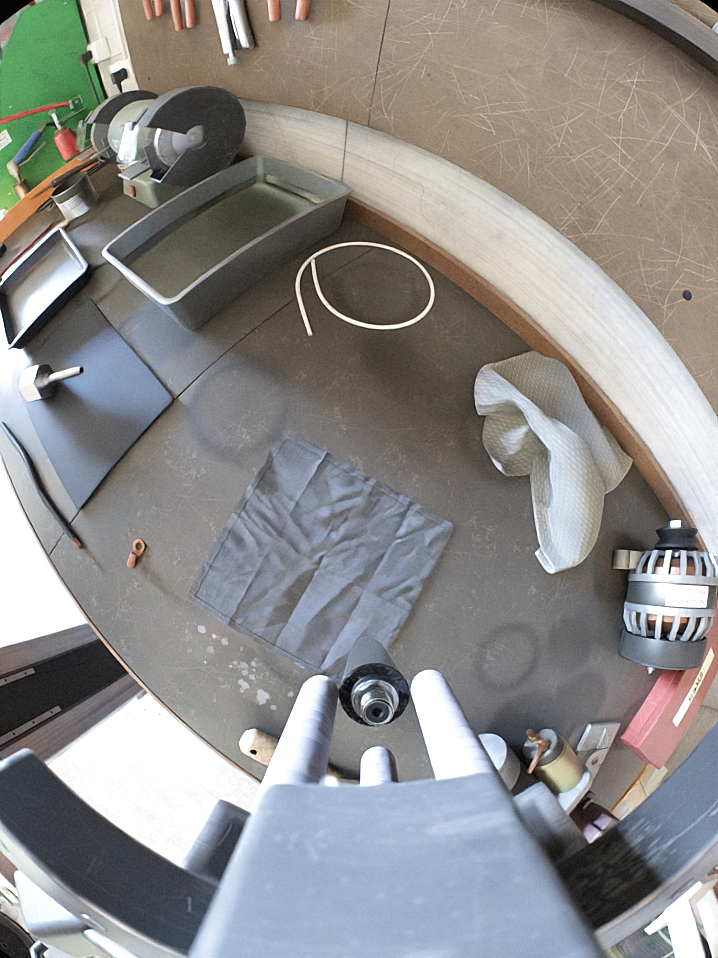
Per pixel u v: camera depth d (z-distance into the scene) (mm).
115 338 304
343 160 309
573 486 270
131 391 297
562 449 265
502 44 72
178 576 278
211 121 229
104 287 318
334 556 297
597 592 323
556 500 294
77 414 284
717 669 286
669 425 293
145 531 280
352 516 305
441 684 116
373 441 321
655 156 88
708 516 308
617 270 196
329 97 193
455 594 305
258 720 262
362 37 105
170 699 253
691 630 210
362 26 91
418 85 145
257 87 199
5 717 236
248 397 315
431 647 294
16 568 936
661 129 65
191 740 939
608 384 334
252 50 137
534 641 305
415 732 276
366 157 287
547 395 349
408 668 288
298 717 96
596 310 274
